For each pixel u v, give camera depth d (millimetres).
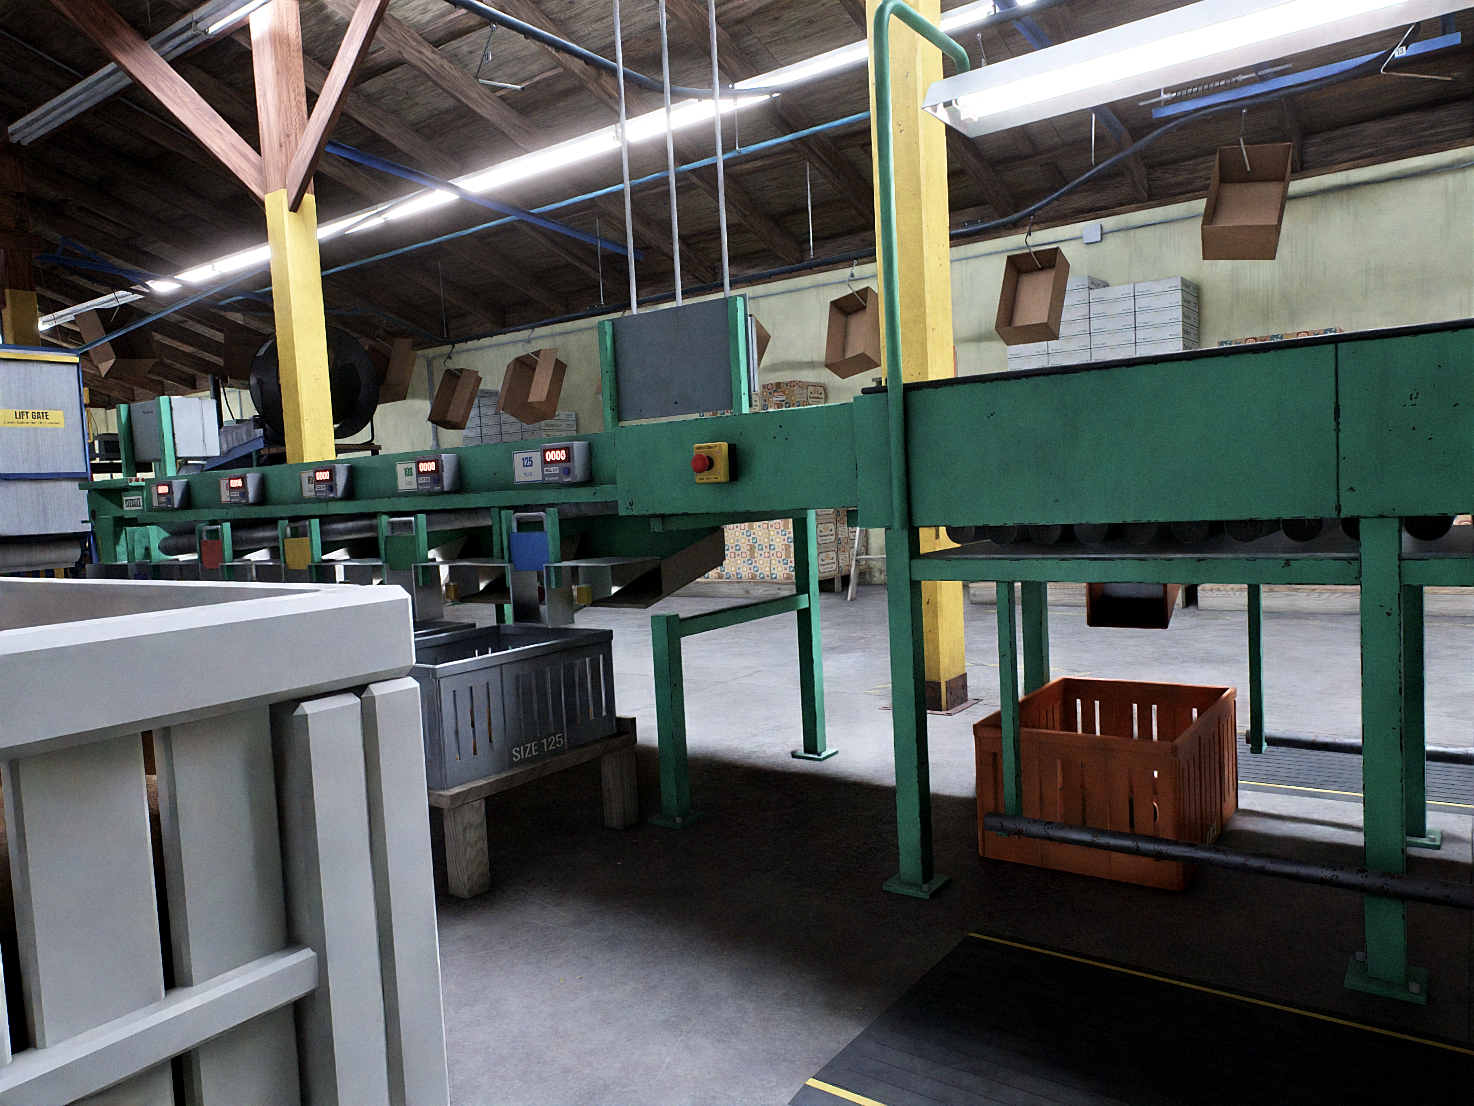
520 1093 1373
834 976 1650
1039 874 2022
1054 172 6602
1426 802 2305
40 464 5552
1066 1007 1507
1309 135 5941
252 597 717
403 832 667
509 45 6165
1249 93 5072
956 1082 1335
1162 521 1650
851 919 1860
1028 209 5758
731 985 1638
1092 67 1947
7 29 6628
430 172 7272
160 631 546
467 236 8498
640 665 4706
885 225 1856
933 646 3450
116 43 4949
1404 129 5679
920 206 3344
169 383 13891
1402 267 5715
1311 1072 1319
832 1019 1518
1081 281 6274
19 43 6681
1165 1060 1360
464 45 6222
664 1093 1355
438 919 1960
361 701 650
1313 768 2599
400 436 11042
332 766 628
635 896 2019
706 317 3157
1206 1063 1350
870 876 2057
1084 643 4662
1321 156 5916
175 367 13399
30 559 5671
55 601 904
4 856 530
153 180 8170
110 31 4928
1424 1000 1475
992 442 1803
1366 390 1472
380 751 654
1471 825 2167
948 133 6086
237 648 579
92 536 5827
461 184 7233
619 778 2412
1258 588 2221
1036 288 5879
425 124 7037
